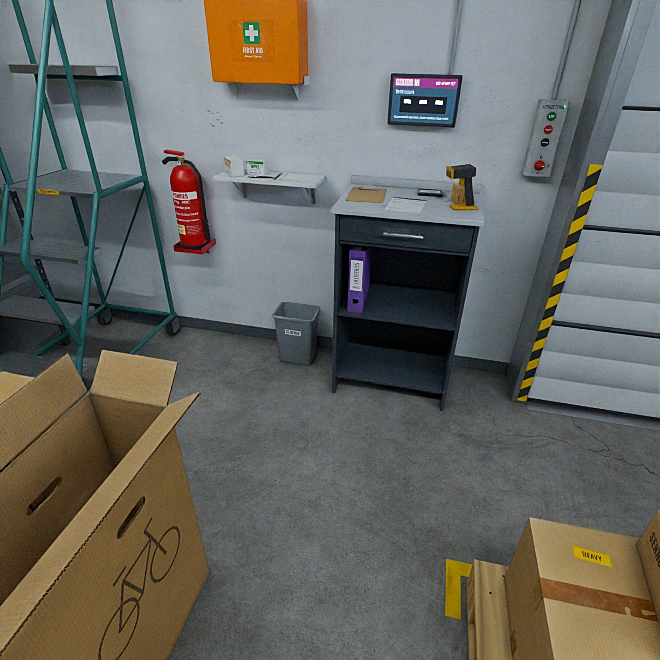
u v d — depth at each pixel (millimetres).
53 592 827
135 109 2276
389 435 2144
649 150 1739
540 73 1809
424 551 1645
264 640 1387
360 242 1931
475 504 1822
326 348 2769
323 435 2137
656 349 2053
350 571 1577
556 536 1200
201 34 2025
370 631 1414
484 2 1733
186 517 1321
